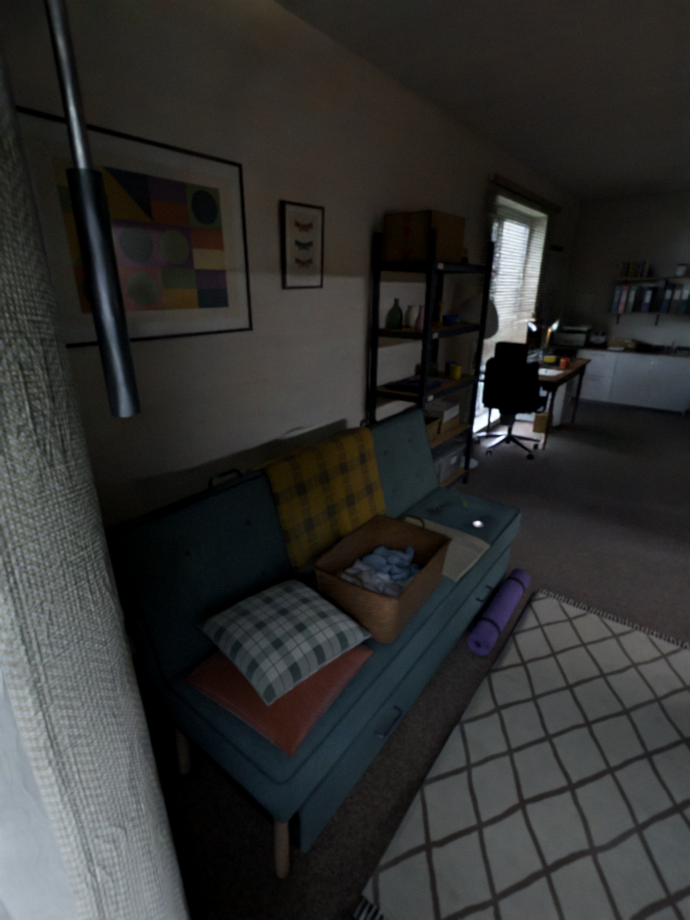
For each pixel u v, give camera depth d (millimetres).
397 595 1517
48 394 189
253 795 1154
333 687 1214
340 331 2622
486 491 3553
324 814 1290
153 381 1773
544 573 2544
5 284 168
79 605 213
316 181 2214
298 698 1149
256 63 1817
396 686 1539
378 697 1387
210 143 1739
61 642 206
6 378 172
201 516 1448
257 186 1951
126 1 1416
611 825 1353
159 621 1319
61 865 311
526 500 3407
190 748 1578
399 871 1245
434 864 1260
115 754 243
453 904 1179
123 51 1440
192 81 1632
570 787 1455
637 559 2678
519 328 5042
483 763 1527
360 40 2103
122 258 1565
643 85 2563
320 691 1184
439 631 1784
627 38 2077
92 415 1617
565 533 2956
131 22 1439
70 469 203
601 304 6190
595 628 2130
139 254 1607
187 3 1559
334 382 2685
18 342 175
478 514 2324
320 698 1173
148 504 1878
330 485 1901
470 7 1850
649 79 2488
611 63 2311
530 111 2953
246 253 1955
